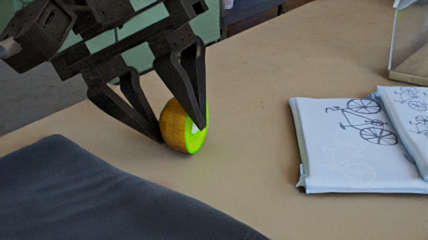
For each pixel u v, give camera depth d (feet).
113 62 1.584
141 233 1.191
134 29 7.768
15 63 1.229
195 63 1.484
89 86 1.559
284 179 1.483
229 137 1.713
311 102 1.865
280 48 2.494
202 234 1.175
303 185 1.423
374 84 2.080
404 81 2.082
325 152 1.525
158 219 1.211
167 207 1.225
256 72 2.224
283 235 1.265
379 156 1.519
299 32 2.713
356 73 2.188
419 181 1.389
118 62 1.601
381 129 1.700
